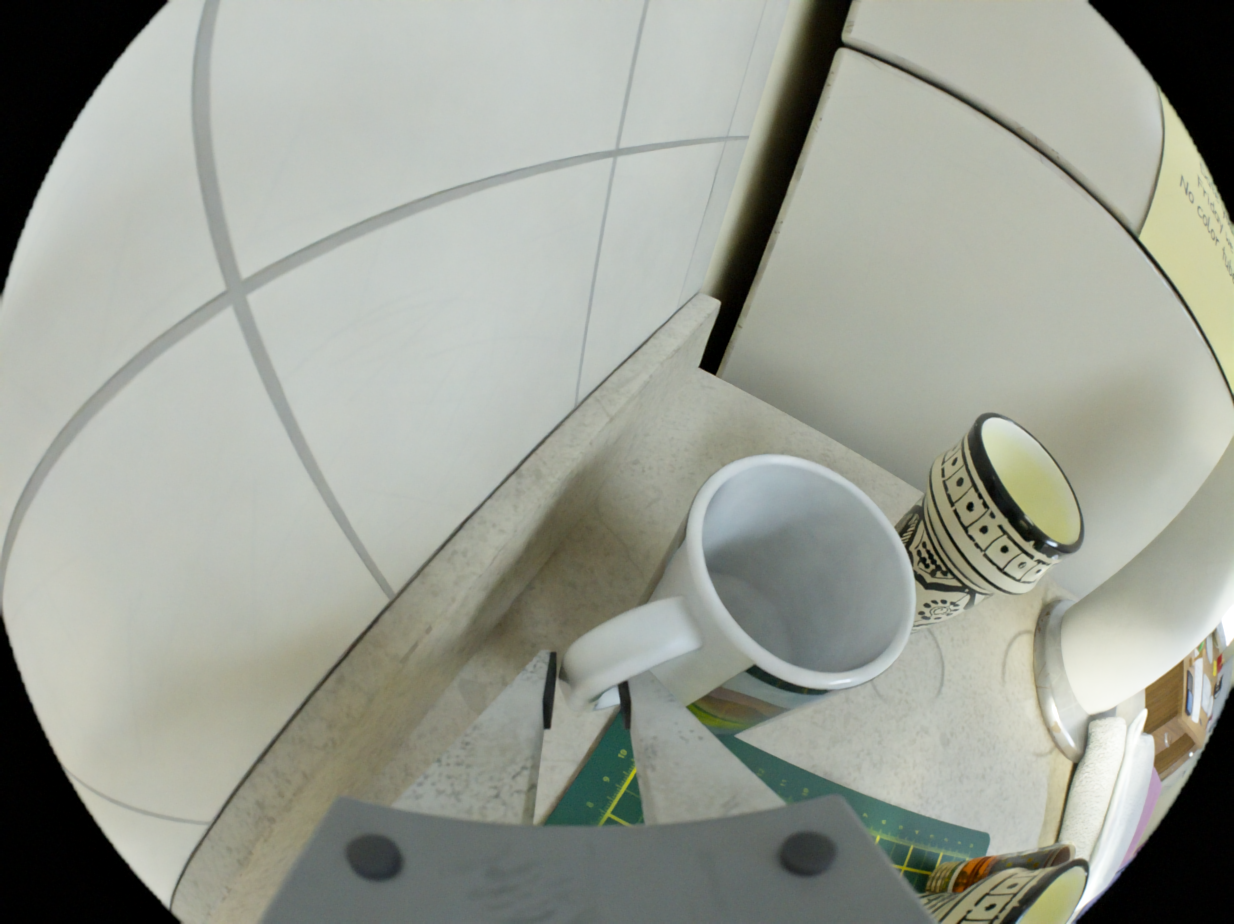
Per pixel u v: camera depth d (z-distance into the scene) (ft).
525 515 0.518
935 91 0.507
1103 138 0.322
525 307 0.389
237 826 0.207
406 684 0.401
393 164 0.187
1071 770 0.488
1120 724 0.417
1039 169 0.475
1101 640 0.545
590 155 0.338
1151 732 1.268
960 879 0.310
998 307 0.696
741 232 1.080
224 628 0.205
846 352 0.963
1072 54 0.235
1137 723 0.396
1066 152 0.411
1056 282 0.583
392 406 0.294
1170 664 0.335
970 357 0.796
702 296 0.940
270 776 0.261
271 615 0.249
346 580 0.325
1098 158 0.362
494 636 0.600
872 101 0.587
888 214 0.720
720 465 0.895
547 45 0.215
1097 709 0.517
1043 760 0.520
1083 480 0.754
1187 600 0.317
